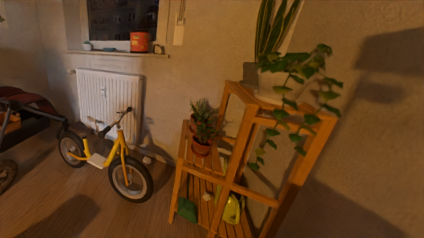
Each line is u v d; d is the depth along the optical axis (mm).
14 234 648
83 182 902
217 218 565
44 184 883
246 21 651
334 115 376
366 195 291
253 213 664
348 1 386
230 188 512
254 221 647
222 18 691
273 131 385
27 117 1292
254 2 622
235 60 707
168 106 948
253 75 561
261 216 604
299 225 426
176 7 777
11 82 1258
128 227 682
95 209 754
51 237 641
